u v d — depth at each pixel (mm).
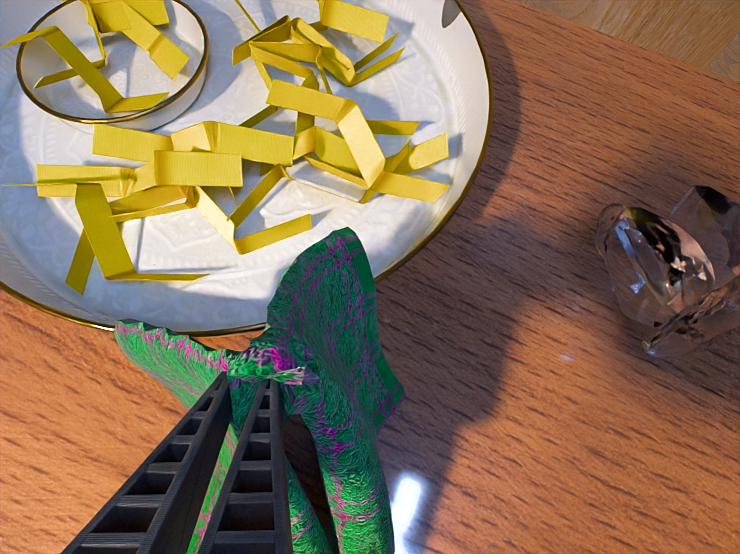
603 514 281
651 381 315
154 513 90
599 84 421
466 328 322
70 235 327
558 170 380
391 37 394
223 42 409
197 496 102
